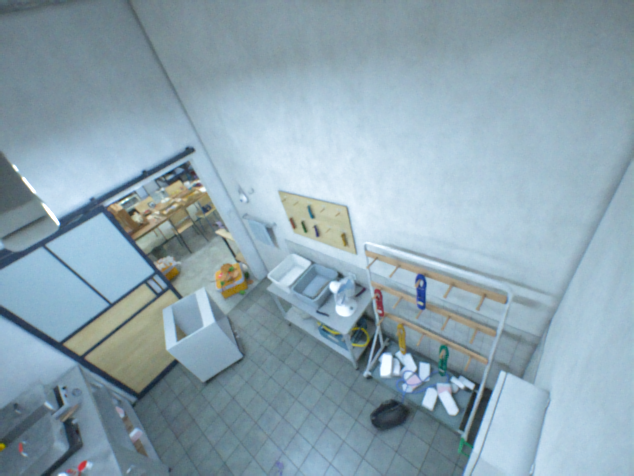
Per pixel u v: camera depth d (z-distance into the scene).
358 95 1.521
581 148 1.069
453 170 1.444
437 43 1.151
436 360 2.749
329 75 1.557
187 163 8.052
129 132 2.539
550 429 0.794
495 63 1.074
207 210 5.484
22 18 1.915
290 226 2.955
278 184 2.592
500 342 2.012
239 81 2.055
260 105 2.073
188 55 2.246
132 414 2.982
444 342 2.088
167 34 2.250
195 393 3.155
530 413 0.939
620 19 0.830
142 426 2.880
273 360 3.221
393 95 1.400
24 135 2.065
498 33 1.016
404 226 1.910
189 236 5.870
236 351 3.150
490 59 1.076
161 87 2.632
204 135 2.910
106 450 2.022
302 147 2.067
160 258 5.255
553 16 0.909
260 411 2.829
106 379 2.917
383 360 2.599
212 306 3.417
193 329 3.443
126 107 2.474
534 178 1.232
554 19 0.911
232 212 3.561
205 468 2.570
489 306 1.872
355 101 1.555
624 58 0.870
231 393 3.049
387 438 2.397
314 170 2.143
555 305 1.555
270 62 1.763
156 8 2.137
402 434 2.392
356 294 2.716
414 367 2.576
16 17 1.894
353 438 2.458
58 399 2.386
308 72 1.631
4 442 2.279
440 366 2.218
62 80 2.136
